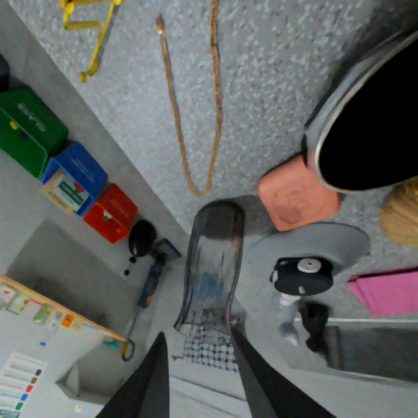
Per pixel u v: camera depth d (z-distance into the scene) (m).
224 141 0.198
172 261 1.863
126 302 1.497
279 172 0.190
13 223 1.015
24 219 1.057
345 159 0.127
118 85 0.187
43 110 0.978
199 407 0.961
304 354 0.629
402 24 0.116
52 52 0.183
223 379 0.984
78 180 1.052
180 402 1.082
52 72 0.870
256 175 0.215
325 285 0.247
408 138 0.111
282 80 0.150
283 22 0.129
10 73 0.931
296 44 0.134
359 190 0.136
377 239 0.231
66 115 1.012
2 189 1.003
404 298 0.285
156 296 1.775
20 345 0.949
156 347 0.086
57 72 0.863
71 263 1.216
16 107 0.876
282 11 0.125
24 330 0.971
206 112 0.183
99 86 0.193
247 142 0.192
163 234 1.567
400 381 0.552
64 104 0.969
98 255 1.377
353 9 0.117
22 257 1.019
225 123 0.185
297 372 0.792
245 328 1.050
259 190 0.210
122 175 1.214
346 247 0.235
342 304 0.353
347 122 0.114
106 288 1.381
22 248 1.026
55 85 0.910
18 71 0.912
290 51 0.137
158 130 0.209
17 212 1.037
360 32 0.122
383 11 0.114
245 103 0.168
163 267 1.929
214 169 0.225
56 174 1.182
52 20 0.164
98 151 1.128
